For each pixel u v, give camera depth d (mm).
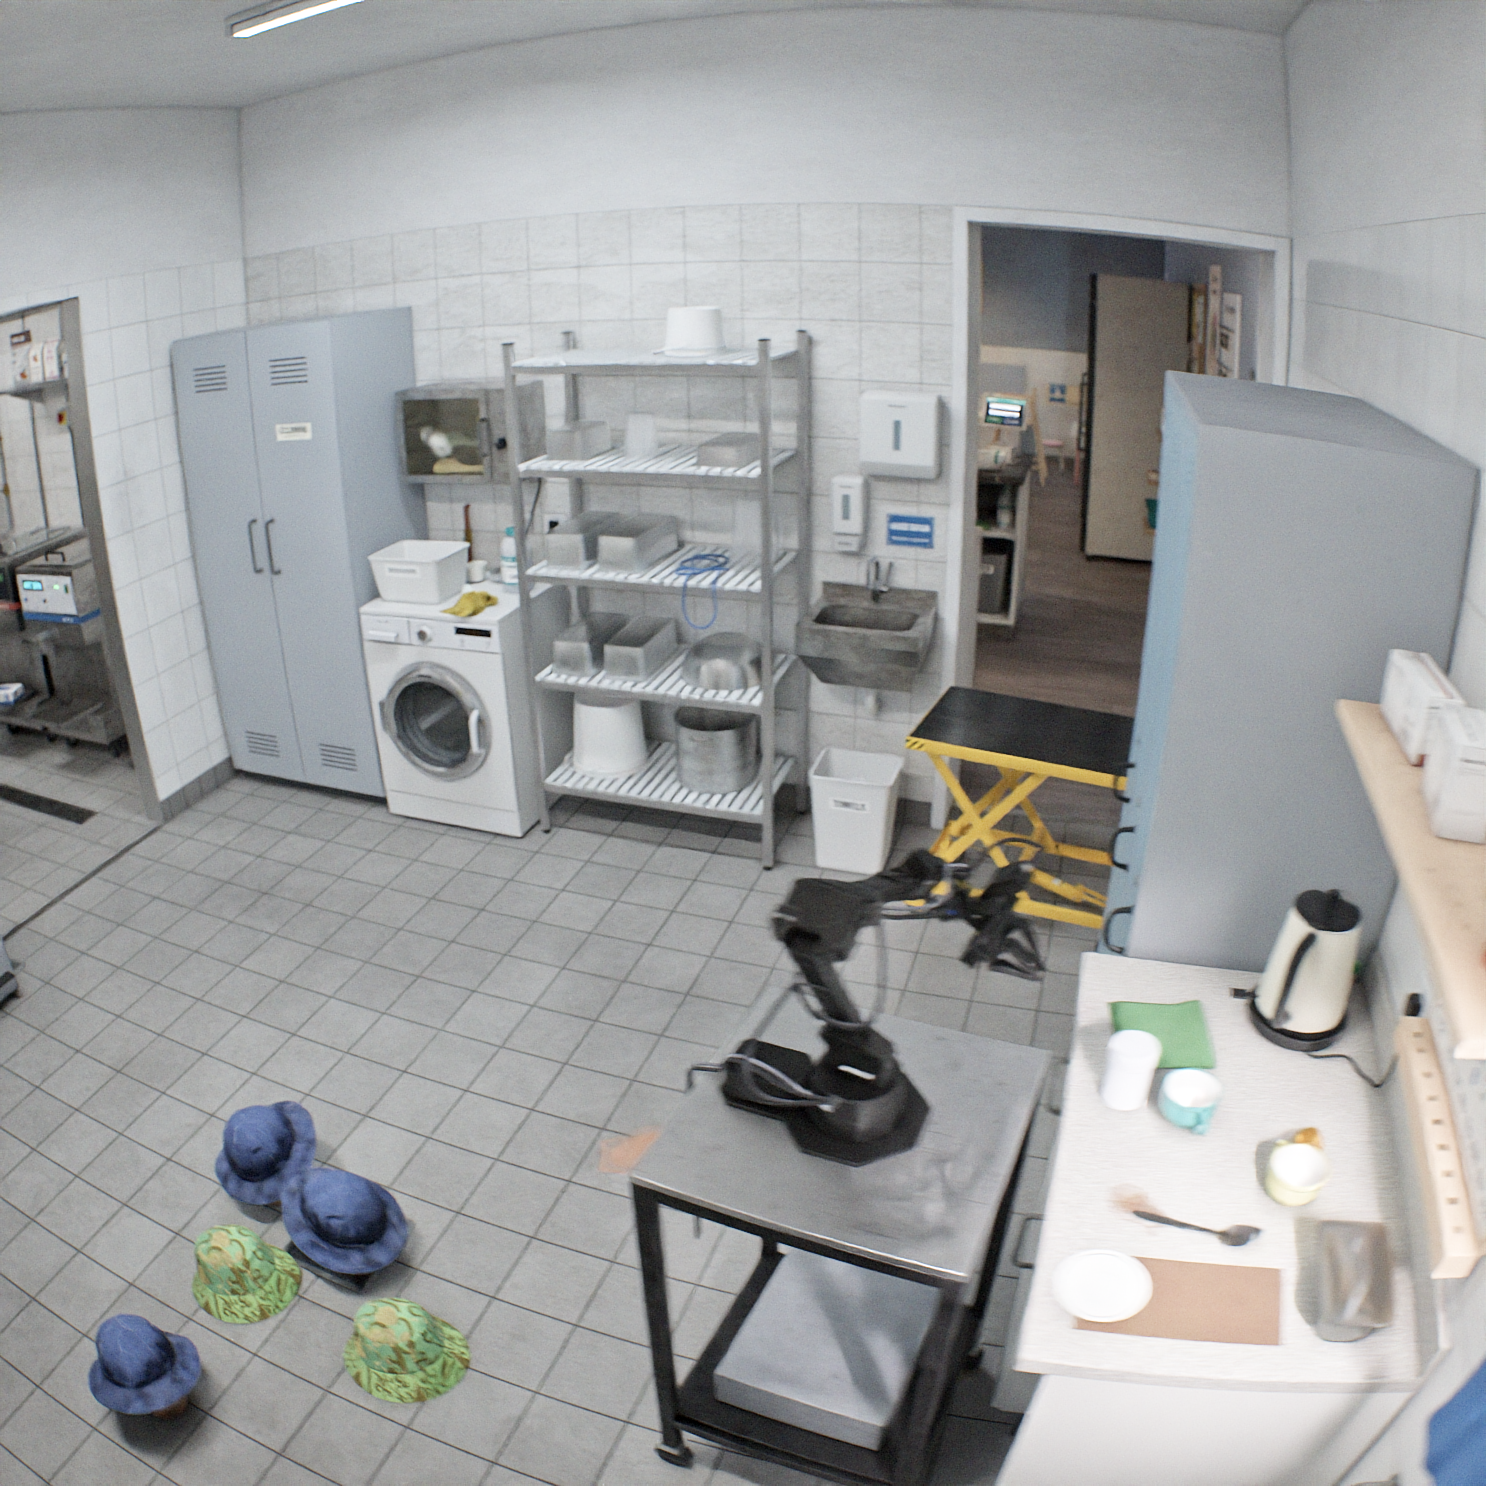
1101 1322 1108
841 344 3464
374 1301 1951
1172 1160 1346
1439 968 880
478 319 3845
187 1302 2047
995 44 2874
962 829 3781
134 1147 2494
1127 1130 1412
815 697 4008
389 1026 3038
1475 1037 776
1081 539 7292
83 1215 2241
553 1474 1736
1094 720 3340
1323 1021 1500
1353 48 1753
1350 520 1409
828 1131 1449
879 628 3705
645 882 3756
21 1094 2620
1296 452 1403
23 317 4600
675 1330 2086
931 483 3554
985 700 3500
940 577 3673
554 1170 2534
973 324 3443
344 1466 1705
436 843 4014
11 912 3499
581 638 3802
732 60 3162
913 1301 1788
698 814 3811
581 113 3397
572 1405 1898
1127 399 6795
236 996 3137
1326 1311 992
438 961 3338
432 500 4219
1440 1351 890
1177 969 1746
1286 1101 1419
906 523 3633
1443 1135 1078
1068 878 3687
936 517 3595
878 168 3177
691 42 3174
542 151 3499
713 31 3135
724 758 3801
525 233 3649
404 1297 2141
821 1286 1836
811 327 3473
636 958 3354
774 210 3346
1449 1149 1054
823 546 3770
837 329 3448
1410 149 1488
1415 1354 953
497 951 3391
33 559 4598
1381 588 1427
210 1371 1876
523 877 3794
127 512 3744
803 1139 1445
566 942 3436
